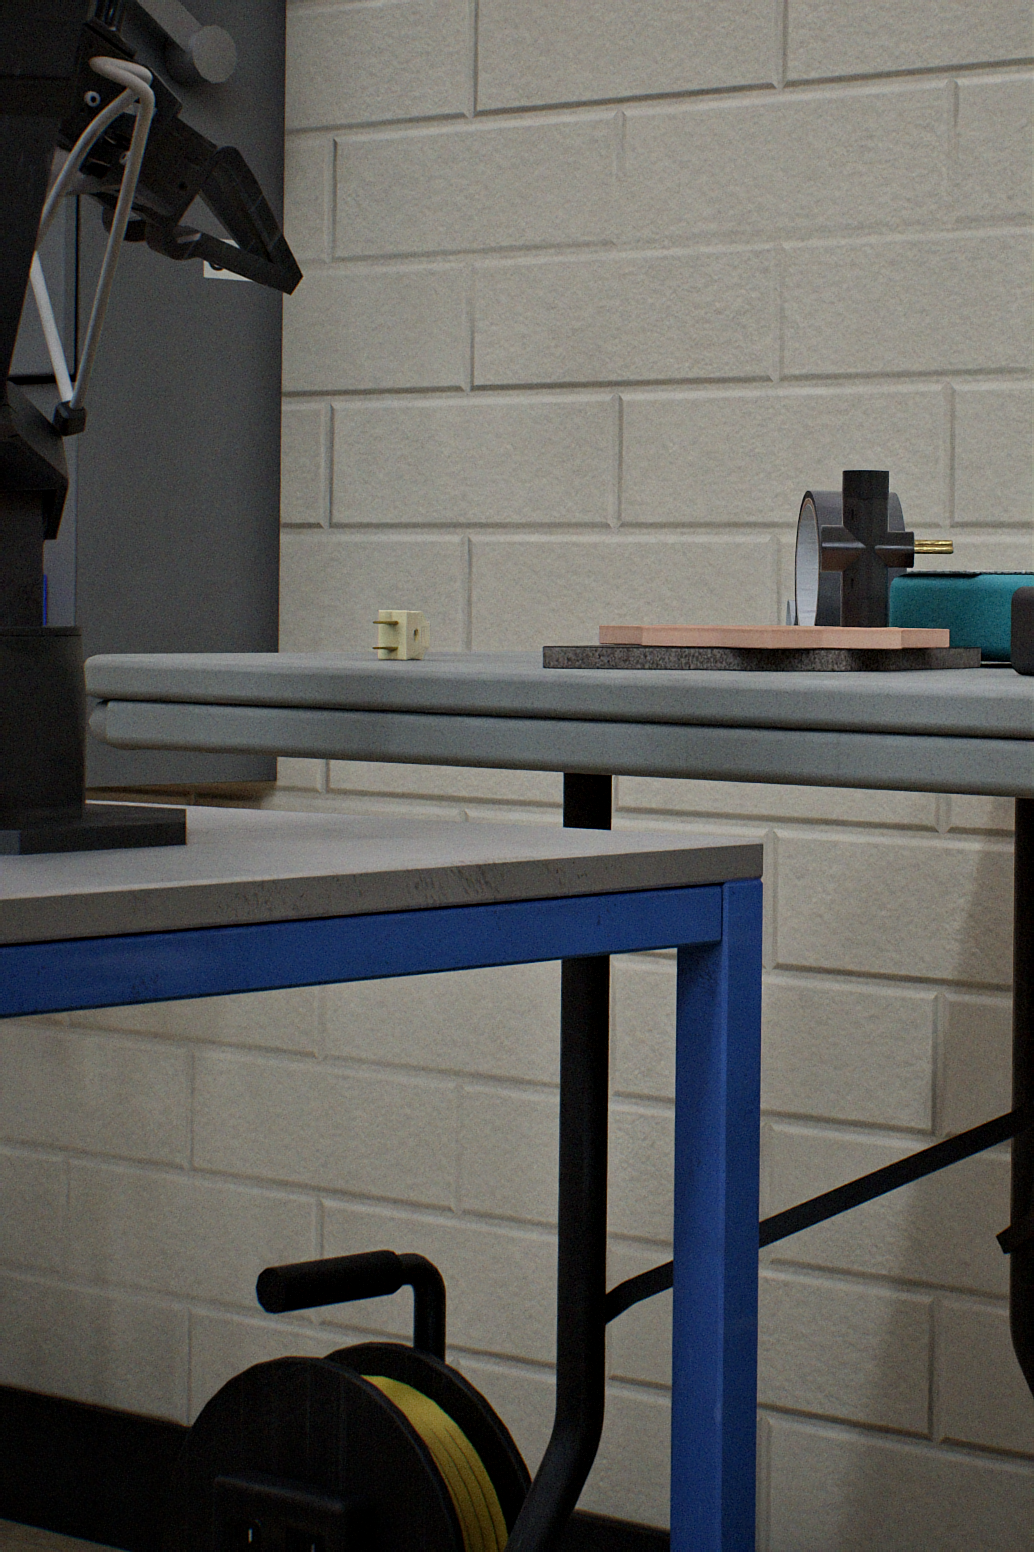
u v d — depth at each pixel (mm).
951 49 2714
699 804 2857
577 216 2942
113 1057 3277
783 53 2813
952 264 2711
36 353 3013
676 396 2876
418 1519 2394
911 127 2736
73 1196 3308
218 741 1979
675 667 1873
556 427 2954
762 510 2821
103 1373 3281
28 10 1368
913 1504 2722
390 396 3070
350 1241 3090
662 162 2887
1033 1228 2336
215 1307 3191
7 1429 3342
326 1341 3106
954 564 2708
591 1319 2073
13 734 1528
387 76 3076
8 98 1395
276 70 3145
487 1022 2995
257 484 3133
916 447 2730
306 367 3133
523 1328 2967
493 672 1853
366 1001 3081
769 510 2817
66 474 1560
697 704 1767
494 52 3000
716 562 2849
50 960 1316
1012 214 2678
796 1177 2794
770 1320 2808
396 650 2016
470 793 3009
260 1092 3159
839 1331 2767
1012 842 2673
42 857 1468
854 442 2766
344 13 3109
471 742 1862
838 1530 2766
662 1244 2876
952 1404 2701
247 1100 3169
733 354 2840
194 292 3085
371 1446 2422
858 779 1710
